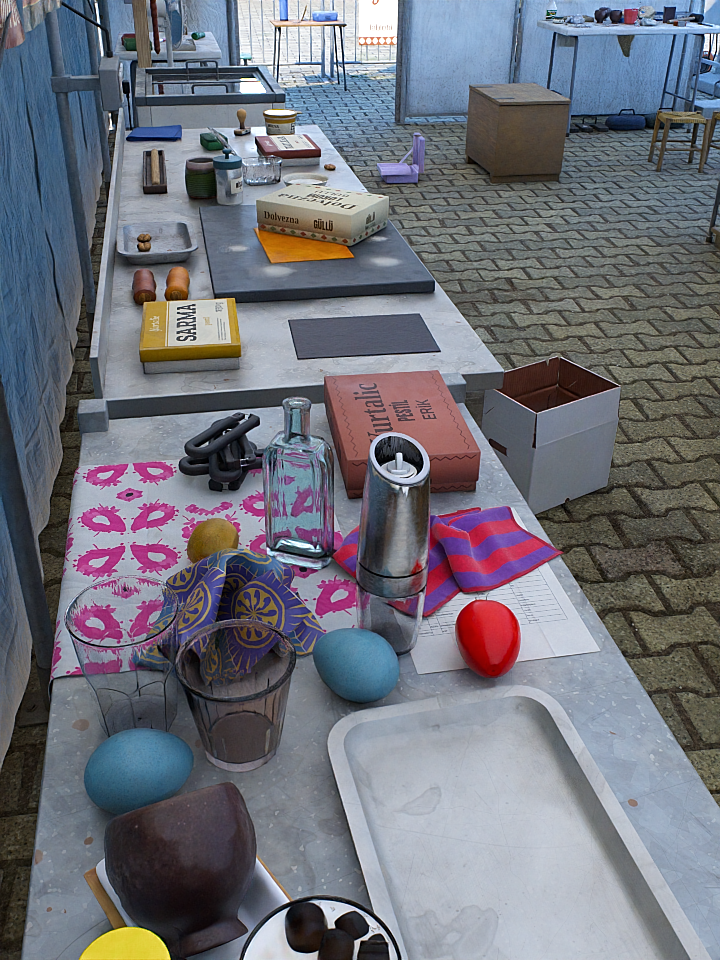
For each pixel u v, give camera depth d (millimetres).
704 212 5380
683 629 2279
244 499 1053
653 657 2195
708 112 7576
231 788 577
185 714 776
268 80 3877
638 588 2413
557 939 608
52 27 3120
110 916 582
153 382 1468
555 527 2646
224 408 1462
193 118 3609
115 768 659
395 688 804
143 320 1568
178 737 700
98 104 5101
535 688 774
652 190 5773
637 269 4522
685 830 683
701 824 688
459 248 4770
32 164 2994
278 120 2965
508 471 2689
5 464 1703
